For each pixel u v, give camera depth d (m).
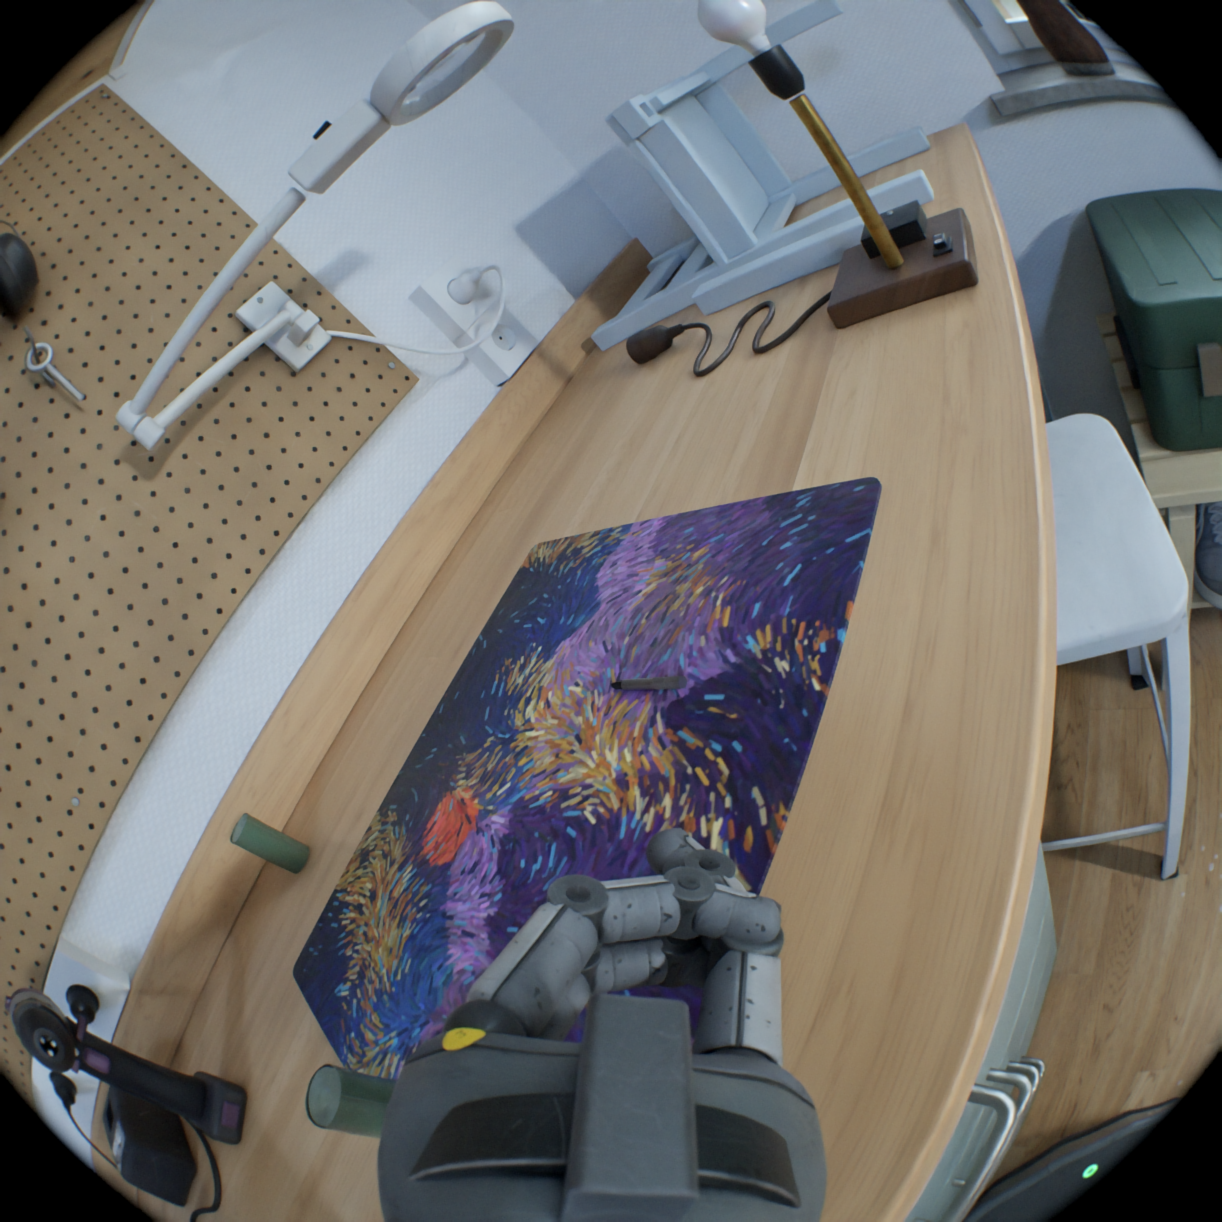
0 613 0.363
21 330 0.362
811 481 0.330
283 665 0.578
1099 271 0.646
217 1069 0.341
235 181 0.532
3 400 0.358
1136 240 0.440
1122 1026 0.490
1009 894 0.143
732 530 0.347
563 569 0.460
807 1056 0.150
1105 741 0.785
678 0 0.591
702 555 0.352
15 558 0.375
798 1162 0.065
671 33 0.646
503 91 0.818
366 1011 0.285
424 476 0.707
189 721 0.505
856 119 0.661
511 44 0.731
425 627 0.593
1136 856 0.641
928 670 0.211
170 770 0.486
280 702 0.545
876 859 0.180
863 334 0.391
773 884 0.200
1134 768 0.721
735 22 0.257
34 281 0.335
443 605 0.596
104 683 0.432
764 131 0.741
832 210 0.524
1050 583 0.202
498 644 0.454
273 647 0.572
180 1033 0.411
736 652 0.284
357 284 0.650
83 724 0.414
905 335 0.355
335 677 0.583
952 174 0.471
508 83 0.802
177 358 0.368
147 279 0.455
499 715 0.390
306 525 0.605
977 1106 0.269
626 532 0.431
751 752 0.242
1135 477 0.393
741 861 0.212
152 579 0.471
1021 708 0.175
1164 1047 0.401
